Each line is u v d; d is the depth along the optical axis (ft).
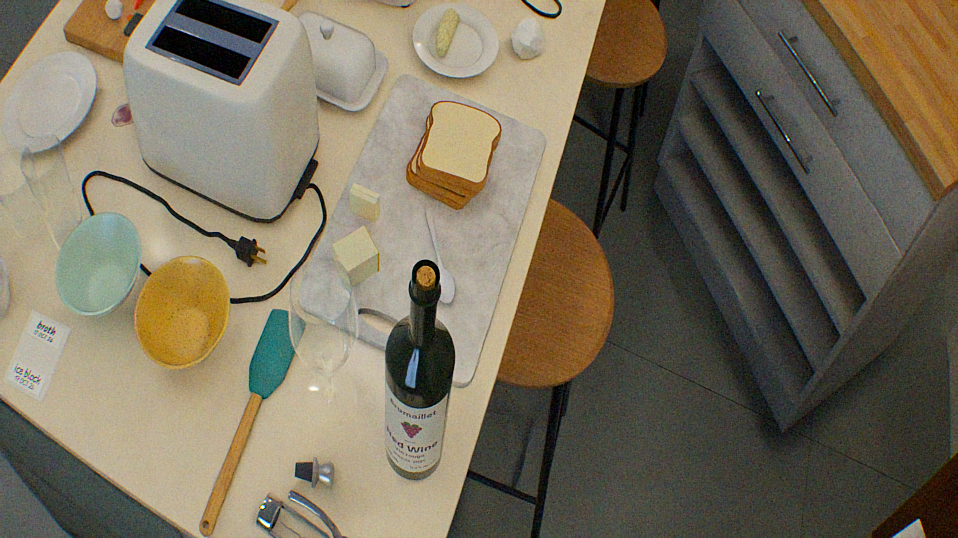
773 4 5.227
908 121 4.281
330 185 3.627
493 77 4.041
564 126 3.927
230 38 3.146
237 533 2.842
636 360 6.879
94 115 3.724
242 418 3.025
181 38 3.186
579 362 4.345
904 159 4.383
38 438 3.387
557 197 7.640
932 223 4.495
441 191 3.533
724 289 7.050
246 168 3.215
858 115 4.703
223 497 2.867
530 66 4.106
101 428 2.967
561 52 4.182
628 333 7.001
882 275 4.831
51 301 3.208
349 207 3.533
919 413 6.858
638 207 7.682
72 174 3.540
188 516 2.848
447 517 2.955
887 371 7.058
